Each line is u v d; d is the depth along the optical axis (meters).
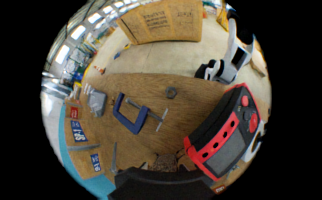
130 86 0.260
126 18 0.776
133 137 0.207
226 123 0.069
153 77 0.235
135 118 0.221
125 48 1.861
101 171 0.180
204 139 0.086
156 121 0.197
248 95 0.054
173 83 0.207
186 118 0.172
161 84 0.219
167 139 0.174
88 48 3.226
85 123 0.359
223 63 0.287
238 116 0.060
